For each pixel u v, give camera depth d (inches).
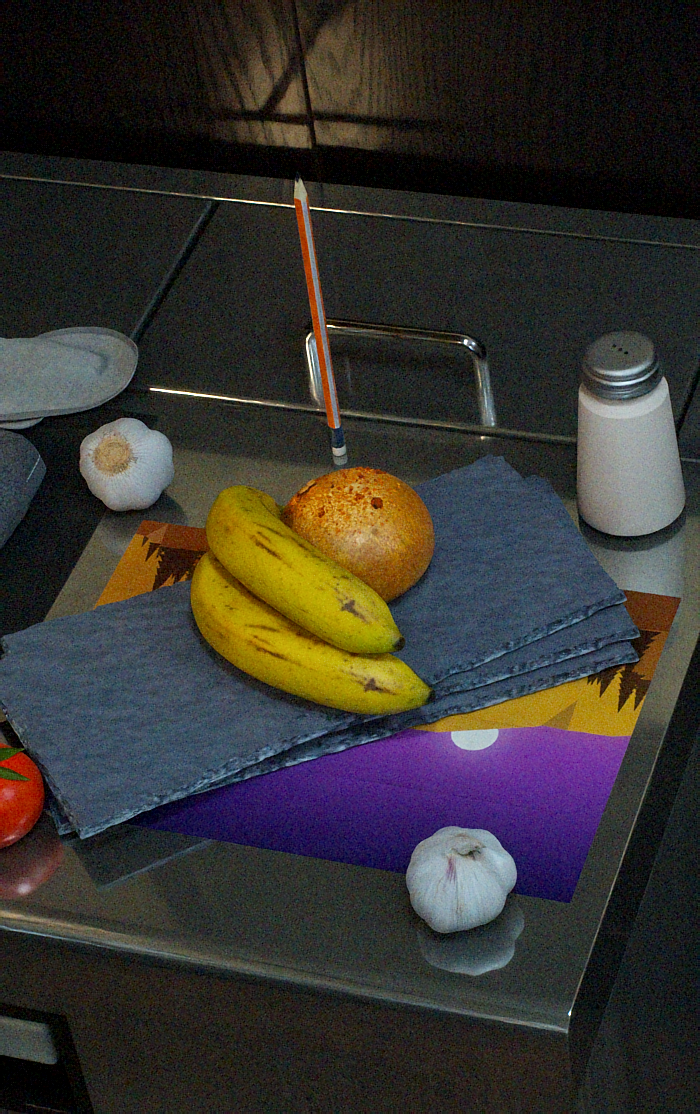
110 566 62.88
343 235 70.34
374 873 55.80
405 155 71.74
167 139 73.74
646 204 70.50
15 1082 62.27
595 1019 54.92
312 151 72.41
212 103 72.34
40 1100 61.85
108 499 63.34
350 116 71.44
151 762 57.11
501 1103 56.51
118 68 72.66
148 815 57.51
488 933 54.44
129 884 56.29
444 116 70.56
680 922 61.64
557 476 63.38
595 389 59.58
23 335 68.91
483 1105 56.75
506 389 65.54
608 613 59.18
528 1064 53.86
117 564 62.91
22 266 70.88
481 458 62.52
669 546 61.41
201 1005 55.82
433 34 69.01
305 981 54.41
